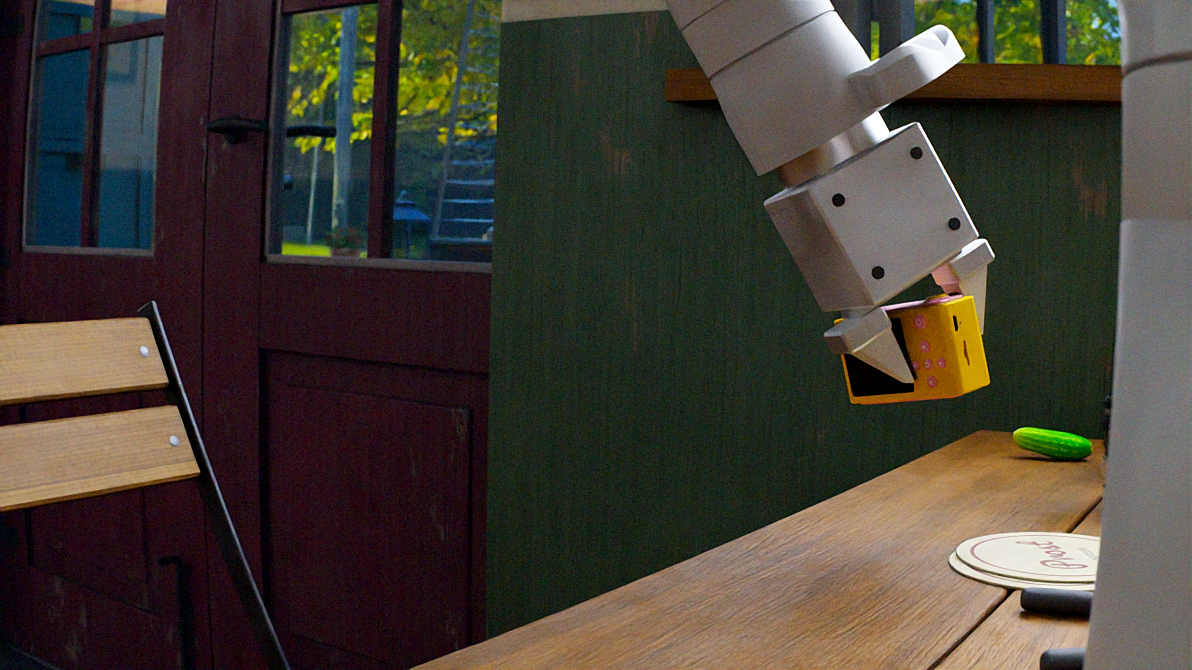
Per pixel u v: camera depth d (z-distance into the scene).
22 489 0.719
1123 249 0.244
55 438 0.759
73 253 2.201
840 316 1.159
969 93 1.054
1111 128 1.021
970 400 1.096
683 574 0.566
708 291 1.227
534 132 1.325
